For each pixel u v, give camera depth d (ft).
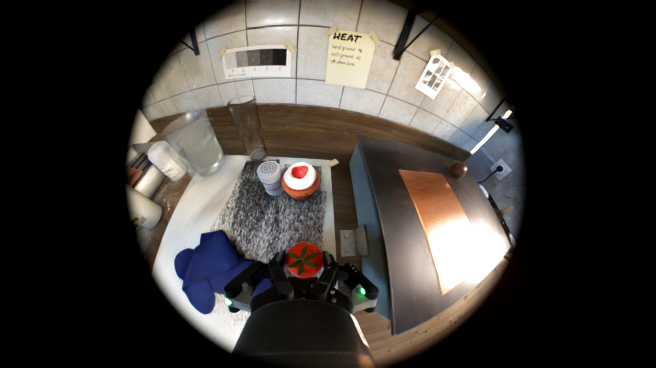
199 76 0.721
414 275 0.293
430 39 0.510
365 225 0.579
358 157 0.784
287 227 0.666
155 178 0.537
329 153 1.143
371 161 0.633
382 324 0.359
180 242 0.429
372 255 0.457
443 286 0.250
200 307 0.257
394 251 0.349
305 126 1.355
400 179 0.580
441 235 0.390
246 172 0.866
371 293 0.235
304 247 0.494
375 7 0.412
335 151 1.175
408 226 0.415
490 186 1.109
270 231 0.633
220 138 1.103
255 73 0.861
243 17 0.419
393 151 0.741
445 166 0.778
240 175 0.839
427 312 0.201
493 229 0.420
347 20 0.531
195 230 0.511
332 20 0.537
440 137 1.398
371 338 0.309
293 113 1.214
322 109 1.183
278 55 0.757
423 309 0.211
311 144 1.195
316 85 1.024
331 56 0.791
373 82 0.968
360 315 0.399
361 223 0.631
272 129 1.298
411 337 0.282
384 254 0.353
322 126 1.357
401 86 0.954
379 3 0.378
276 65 0.830
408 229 0.407
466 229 0.413
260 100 1.110
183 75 0.635
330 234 0.677
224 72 0.776
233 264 0.440
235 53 0.658
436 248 0.352
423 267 0.309
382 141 0.799
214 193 0.701
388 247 0.358
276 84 0.989
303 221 0.705
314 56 0.795
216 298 0.327
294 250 0.488
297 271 0.428
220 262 0.433
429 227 0.413
